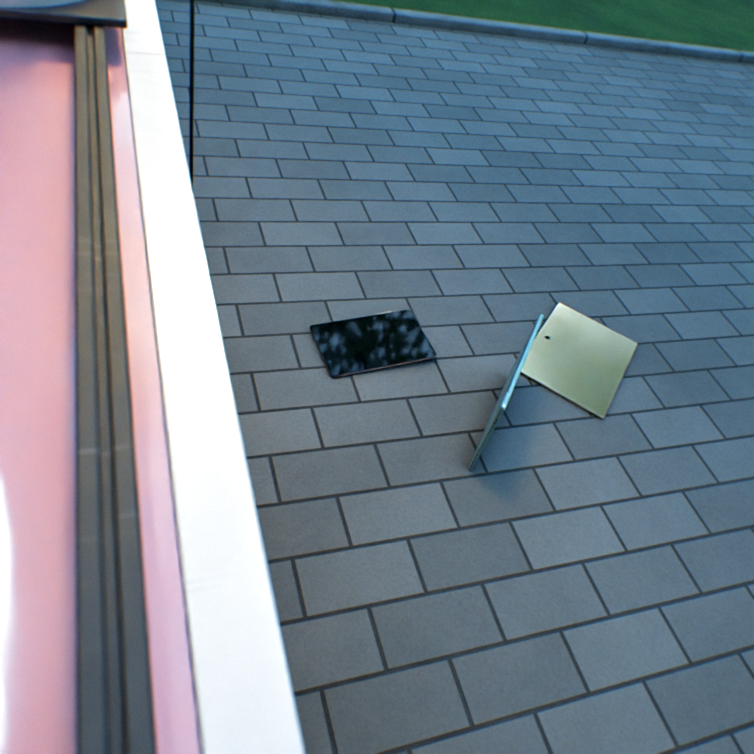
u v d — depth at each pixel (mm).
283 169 1815
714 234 2074
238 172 1758
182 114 1906
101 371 262
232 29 2394
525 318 1581
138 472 254
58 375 278
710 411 1486
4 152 376
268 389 1264
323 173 1843
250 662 218
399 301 1527
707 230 2083
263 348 1335
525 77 2667
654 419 1430
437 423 1293
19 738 188
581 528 1191
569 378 1452
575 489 1251
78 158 352
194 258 352
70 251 331
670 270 1870
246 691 212
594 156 2287
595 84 2778
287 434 1200
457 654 986
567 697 976
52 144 391
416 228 1750
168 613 220
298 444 1190
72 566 224
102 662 188
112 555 213
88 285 289
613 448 1345
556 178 2114
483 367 1431
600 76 2859
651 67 3089
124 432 241
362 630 982
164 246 353
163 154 414
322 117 2071
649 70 3053
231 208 1641
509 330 1537
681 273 1871
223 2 2542
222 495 258
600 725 958
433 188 1911
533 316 1592
